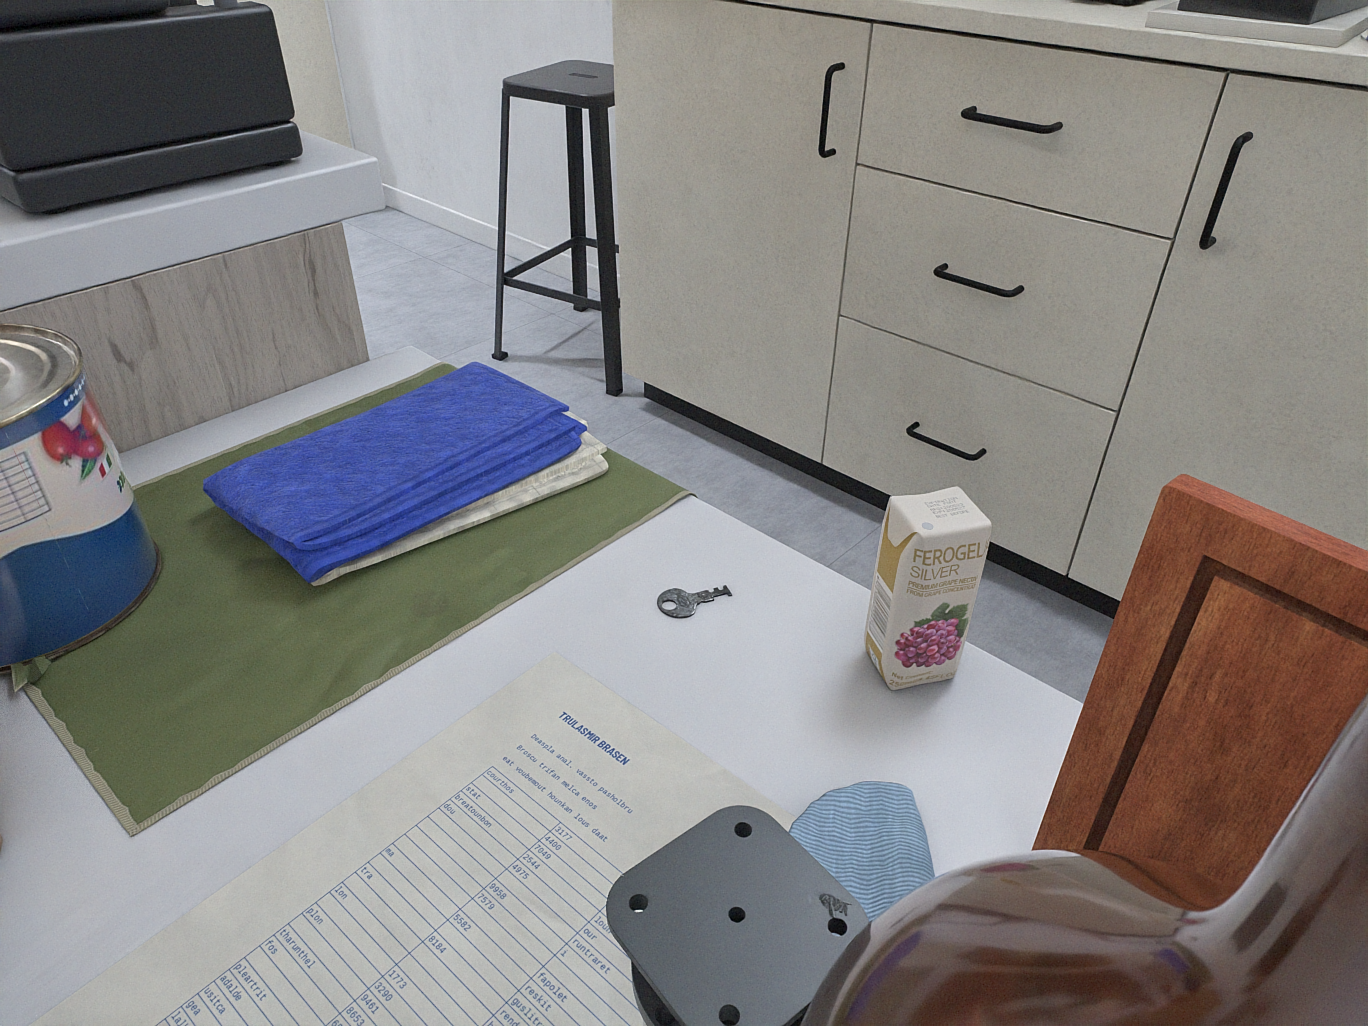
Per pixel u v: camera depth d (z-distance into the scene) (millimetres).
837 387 1781
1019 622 1650
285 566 582
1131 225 1309
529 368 2396
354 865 418
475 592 563
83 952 387
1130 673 333
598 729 480
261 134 693
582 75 2114
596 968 381
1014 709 493
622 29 1774
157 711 488
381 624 541
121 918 398
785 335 1814
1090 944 196
